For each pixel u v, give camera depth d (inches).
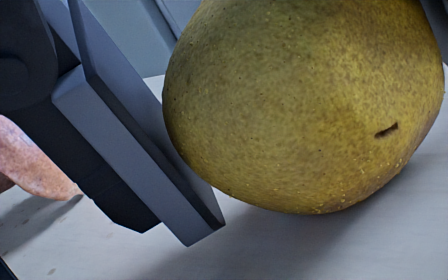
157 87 8.45
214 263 4.56
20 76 3.23
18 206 7.41
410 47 3.79
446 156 4.25
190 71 3.77
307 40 3.48
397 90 3.69
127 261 5.18
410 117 3.72
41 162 6.24
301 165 3.61
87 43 3.66
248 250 4.49
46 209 6.91
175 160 4.09
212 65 3.63
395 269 3.64
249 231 4.68
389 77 3.68
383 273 3.66
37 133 3.75
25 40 3.19
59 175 6.36
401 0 3.81
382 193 4.27
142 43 73.49
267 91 3.48
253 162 3.64
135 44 74.36
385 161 3.70
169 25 72.51
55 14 3.62
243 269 4.34
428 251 3.62
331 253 4.03
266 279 4.13
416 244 3.72
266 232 4.56
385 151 3.66
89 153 3.92
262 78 3.48
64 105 3.50
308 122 3.50
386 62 3.68
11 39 3.17
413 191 4.12
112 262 5.28
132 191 4.18
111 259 5.33
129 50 75.71
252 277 4.22
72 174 3.98
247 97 3.51
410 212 3.97
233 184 3.88
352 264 3.85
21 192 7.75
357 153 3.60
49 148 3.83
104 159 3.77
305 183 3.69
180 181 4.01
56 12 3.66
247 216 4.85
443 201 3.90
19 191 7.81
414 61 3.79
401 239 3.81
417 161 4.36
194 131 3.77
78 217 6.34
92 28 3.96
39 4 3.29
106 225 5.89
